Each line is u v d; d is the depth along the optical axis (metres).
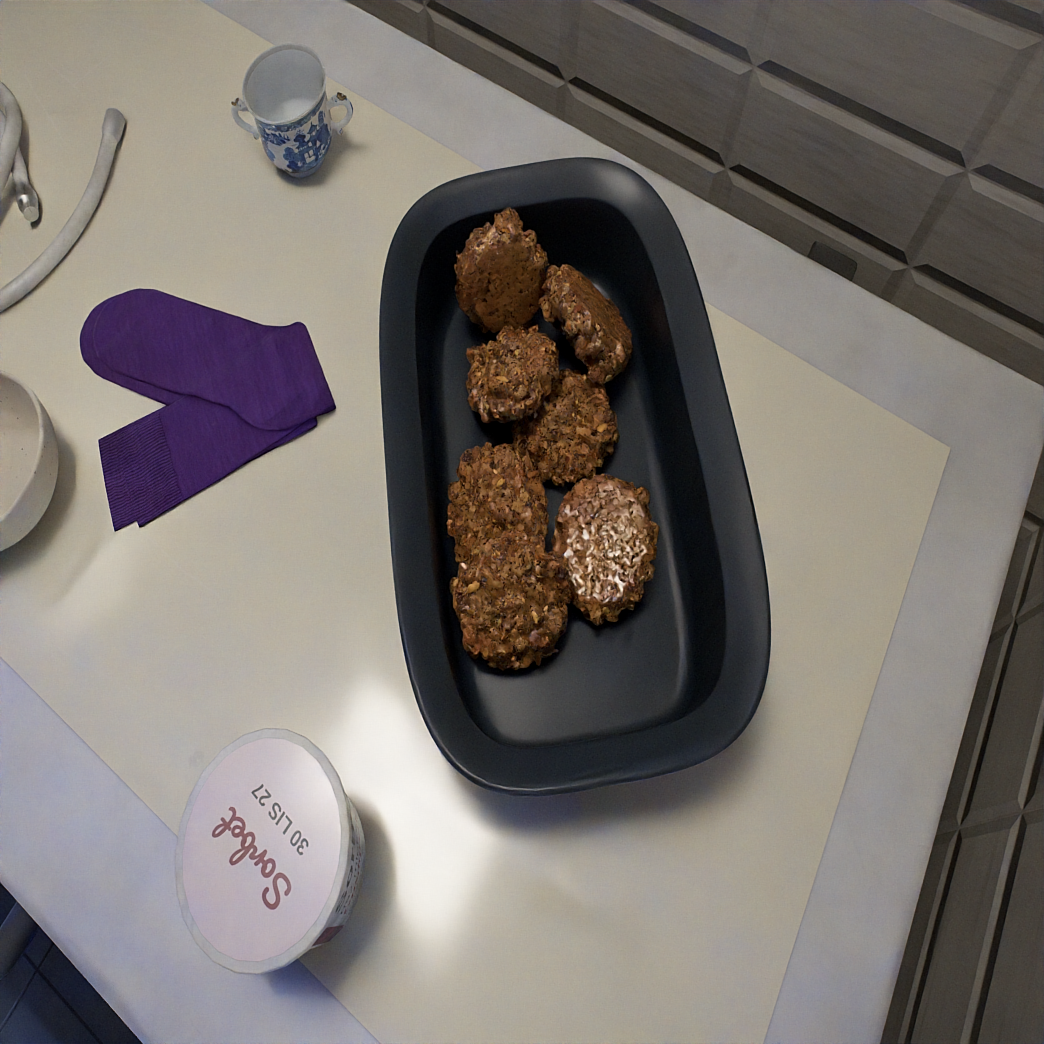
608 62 0.788
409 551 0.498
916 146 0.654
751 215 0.805
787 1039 0.467
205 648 0.569
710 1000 0.475
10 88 0.784
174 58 0.788
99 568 0.595
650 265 0.577
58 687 0.564
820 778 0.517
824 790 0.514
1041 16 0.545
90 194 0.712
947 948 0.681
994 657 0.822
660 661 0.540
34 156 0.750
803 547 0.574
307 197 0.715
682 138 0.794
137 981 0.495
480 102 0.748
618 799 0.518
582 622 0.552
